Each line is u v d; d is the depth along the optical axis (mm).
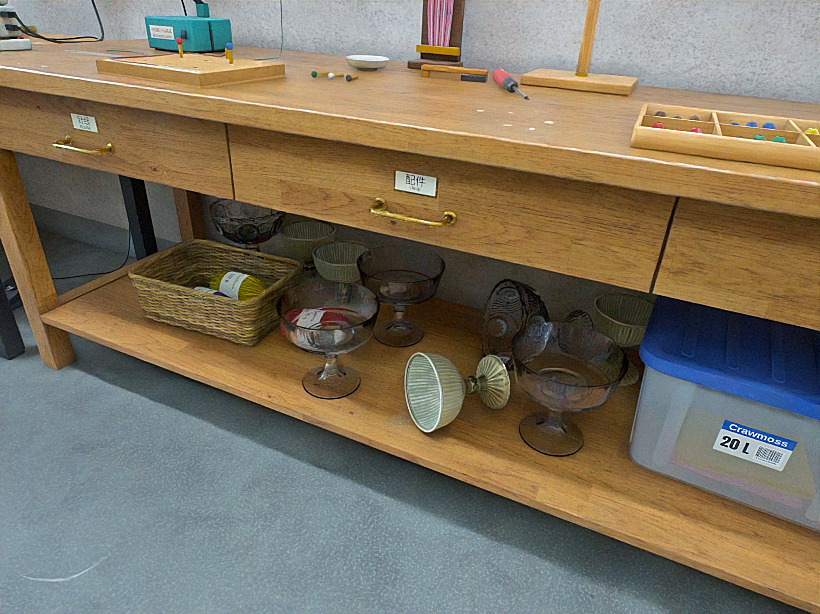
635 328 1139
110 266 2006
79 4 1675
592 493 958
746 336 959
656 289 703
